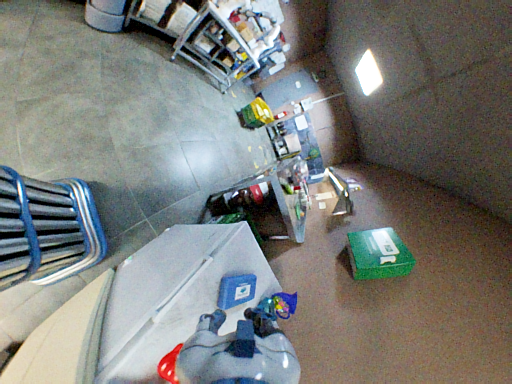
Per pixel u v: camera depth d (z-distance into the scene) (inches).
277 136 130.75
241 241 14.17
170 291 7.06
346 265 23.06
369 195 44.21
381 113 47.36
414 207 23.40
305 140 128.49
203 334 2.28
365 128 76.85
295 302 16.91
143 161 25.69
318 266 26.88
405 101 24.65
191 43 29.47
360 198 45.78
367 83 43.28
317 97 99.96
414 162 33.72
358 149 107.19
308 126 121.72
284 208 33.81
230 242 12.51
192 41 28.65
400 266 12.33
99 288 6.59
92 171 13.19
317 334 12.46
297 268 29.18
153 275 9.83
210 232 16.92
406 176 40.04
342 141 112.35
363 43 23.65
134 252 20.41
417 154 30.17
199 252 12.30
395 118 37.03
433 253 10.32
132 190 22.64
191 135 42.39
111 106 14.63
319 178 99.17
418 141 27.04
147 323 3.98
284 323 16.63
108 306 4.92
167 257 13.33
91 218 10.71
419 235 15.96
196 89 44.41
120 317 4.06
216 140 56.05
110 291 7.34
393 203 31.37
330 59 68.00
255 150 95.25
